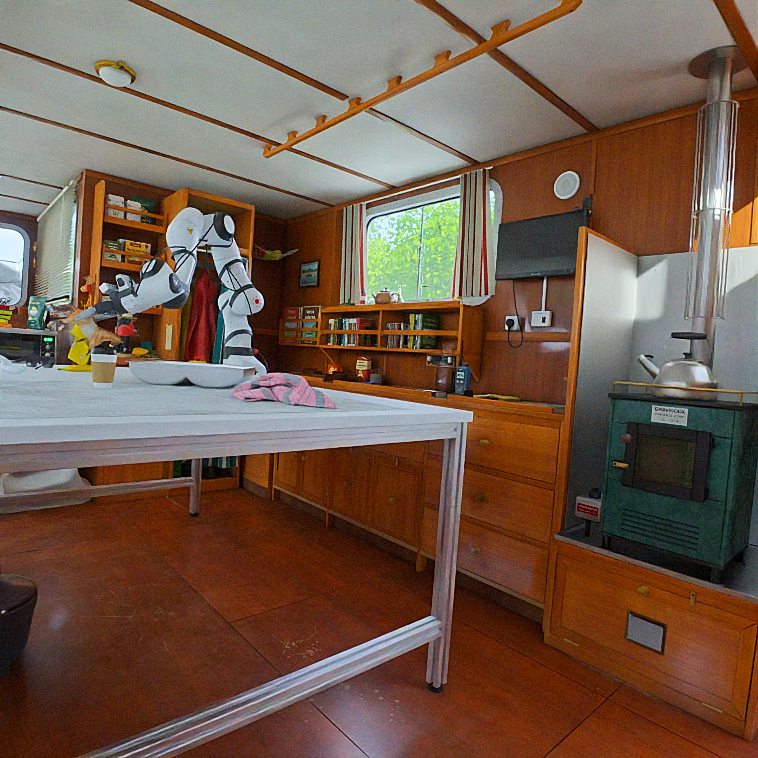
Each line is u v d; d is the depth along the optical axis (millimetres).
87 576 2001
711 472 1404
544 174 2372
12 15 1608
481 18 1518
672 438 1471
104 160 2941
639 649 1516
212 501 3128
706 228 1622
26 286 4421
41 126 2493
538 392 2373
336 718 1312
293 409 1181
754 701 1287
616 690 1503
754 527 1716
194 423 903
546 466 1831
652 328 1989
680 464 1456
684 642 1424
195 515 2822
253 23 1612
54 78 2014
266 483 3272
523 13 1480
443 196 2835
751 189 1753
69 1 1533
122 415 897
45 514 2663
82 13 1591
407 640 1334
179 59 1843
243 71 1905
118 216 3109
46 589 1866
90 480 3019
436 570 1447
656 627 1483
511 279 2497
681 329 1910
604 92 1875
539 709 1394
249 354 2159
